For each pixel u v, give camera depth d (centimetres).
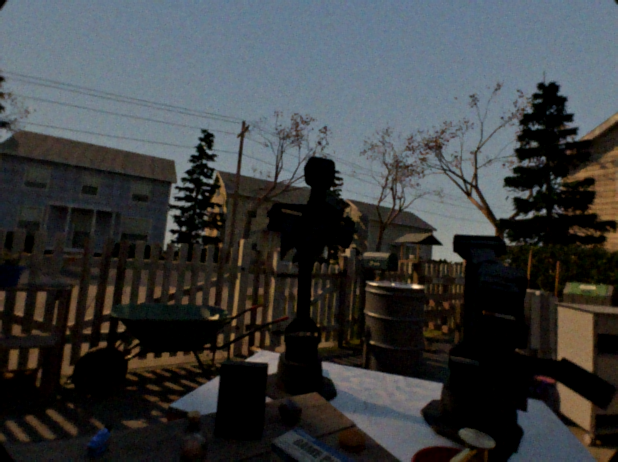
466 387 32.5
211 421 52.2
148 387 226.0
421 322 293.6
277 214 51.2
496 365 34.6
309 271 90.7
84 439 44.2
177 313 262.0
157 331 207.3
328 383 84.7
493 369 34.6
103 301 248.2
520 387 31.7
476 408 32.5
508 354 34.6
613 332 186.9
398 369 280.2
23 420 168.0
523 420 72.1
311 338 82.8
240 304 316.6
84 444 43.1
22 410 178.1
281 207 52.6
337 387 84.5
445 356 358.9
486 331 35.2
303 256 44.2
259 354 107.1
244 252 321.8
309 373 77.5
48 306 229.0
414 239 390.6
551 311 321.8
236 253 310.9
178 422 51.1
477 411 32.4
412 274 451.3
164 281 273.7
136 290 261.5
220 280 300.8
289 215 50.7
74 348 236.2
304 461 38.0
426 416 69.8
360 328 393.0
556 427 69.3
